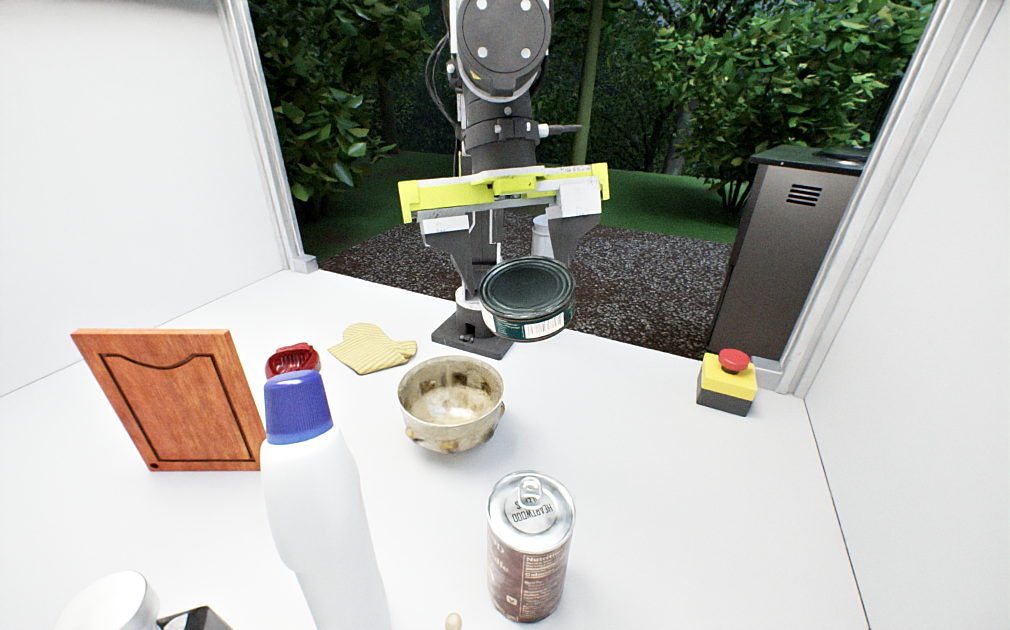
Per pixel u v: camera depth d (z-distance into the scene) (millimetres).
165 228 778
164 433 481
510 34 268
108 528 449
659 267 3238
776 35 3215
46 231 631
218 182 848
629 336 2376
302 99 3217
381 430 577
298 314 848
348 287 956
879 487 412
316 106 3051
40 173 612
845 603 396
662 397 645
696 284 2983
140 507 471
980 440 308
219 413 467
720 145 3971
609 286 2934
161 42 710
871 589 388
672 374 695
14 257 606
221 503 477
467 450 549
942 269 395
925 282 416
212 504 476
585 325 2473
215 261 877
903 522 367
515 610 368
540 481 376
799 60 3365
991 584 273
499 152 337
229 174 864
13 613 378
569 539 340
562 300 340
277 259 1015
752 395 589
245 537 443
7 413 595
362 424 587
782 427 594
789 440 572
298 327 805
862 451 456
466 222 345
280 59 2883
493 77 272
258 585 402
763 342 1906
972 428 318
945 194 417
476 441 510
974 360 331
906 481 376
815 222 1618
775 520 469
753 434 581
